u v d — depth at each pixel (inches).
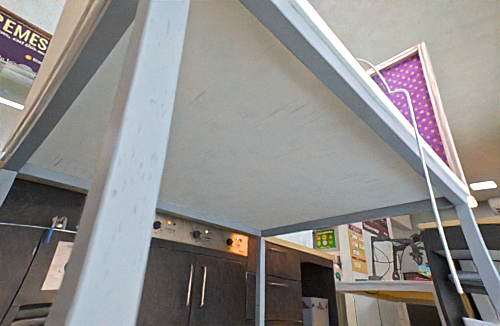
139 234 7.78
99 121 32.03
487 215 250.88
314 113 29.05
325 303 100.47
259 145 35.15
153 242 59.57
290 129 31.76
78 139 35.74
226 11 19.57
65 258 48.40
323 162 38.46
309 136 32.89
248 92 26.61
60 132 34.47
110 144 8.41
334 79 22.56
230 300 69.52
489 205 251.98
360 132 31.78
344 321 278.14
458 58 121.35
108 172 7.71
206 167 41.38
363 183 43.99
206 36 21.40
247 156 37.85
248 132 32.65
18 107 67.31
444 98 142.40
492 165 200.02
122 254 7.35
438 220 22.81
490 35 113.12
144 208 8.06
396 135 29.18
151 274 57.63
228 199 53.30
